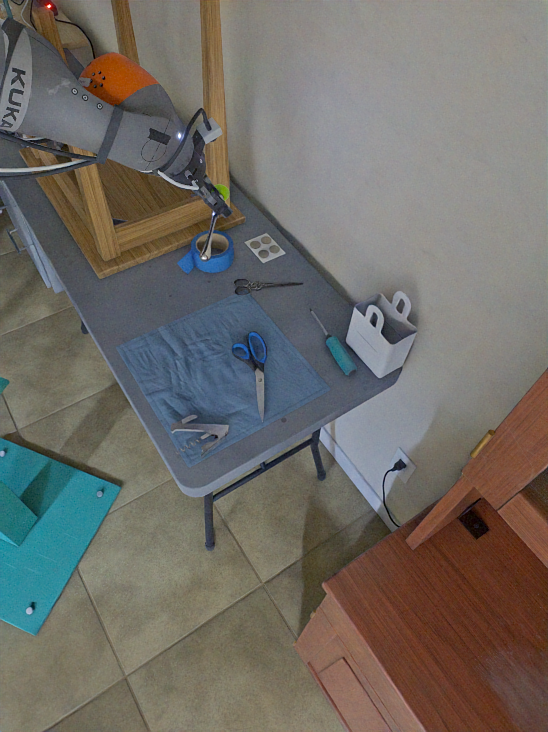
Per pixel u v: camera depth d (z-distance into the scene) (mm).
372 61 900
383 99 918
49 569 1567
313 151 1162
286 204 1364
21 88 670
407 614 776
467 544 840
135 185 1449
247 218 1420
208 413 1068
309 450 1848
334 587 793
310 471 1802
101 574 1579
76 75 1801
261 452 1024
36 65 673
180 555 1622
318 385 1119
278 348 1171
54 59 690
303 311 1238
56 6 2136
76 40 1971
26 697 1390
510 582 808
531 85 685
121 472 1769
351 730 1258
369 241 1133
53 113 710
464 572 814
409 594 792
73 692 1402
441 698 715
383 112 932
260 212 1437
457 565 820
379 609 778
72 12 2156
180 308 1226
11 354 2025
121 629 1496
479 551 834
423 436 1294
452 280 971
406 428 1346
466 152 819
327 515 1716
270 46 1125
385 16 835
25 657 1444
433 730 694
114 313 1209
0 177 787
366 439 1573
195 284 1272
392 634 759
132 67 781
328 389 1114
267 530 1679
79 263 1296
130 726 1365
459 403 1114
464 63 754
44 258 2056
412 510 1520
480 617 777
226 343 1173
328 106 1051
